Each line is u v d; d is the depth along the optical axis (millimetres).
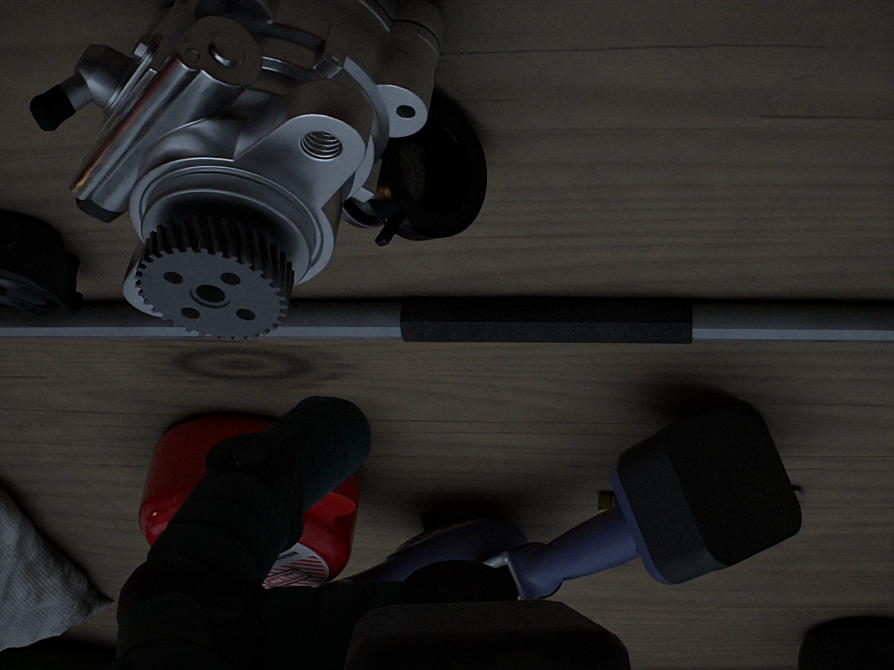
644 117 401
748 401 552
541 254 474
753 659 876
